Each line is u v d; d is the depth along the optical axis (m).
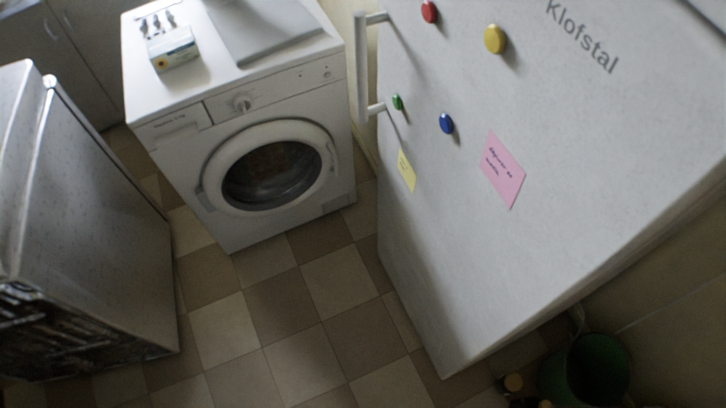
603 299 1.306
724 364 0.859
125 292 1.111
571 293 0.450
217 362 1.421
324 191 1.554
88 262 0.945
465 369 1.437
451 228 0.736
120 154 1.865
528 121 0.405
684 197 0.257
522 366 1.441
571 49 0.307
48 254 0.778
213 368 1.410
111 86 1.704
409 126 0.736
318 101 1.141
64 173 0.910
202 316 1.502
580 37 0.292
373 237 1.682
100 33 1.468
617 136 0.298
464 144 0.562
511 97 0.416
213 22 1.032
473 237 0.657
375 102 1.441
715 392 0.908
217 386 1.379
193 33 1.030
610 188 0.328
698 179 0.239
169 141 0.955
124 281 1.123
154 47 0.924
